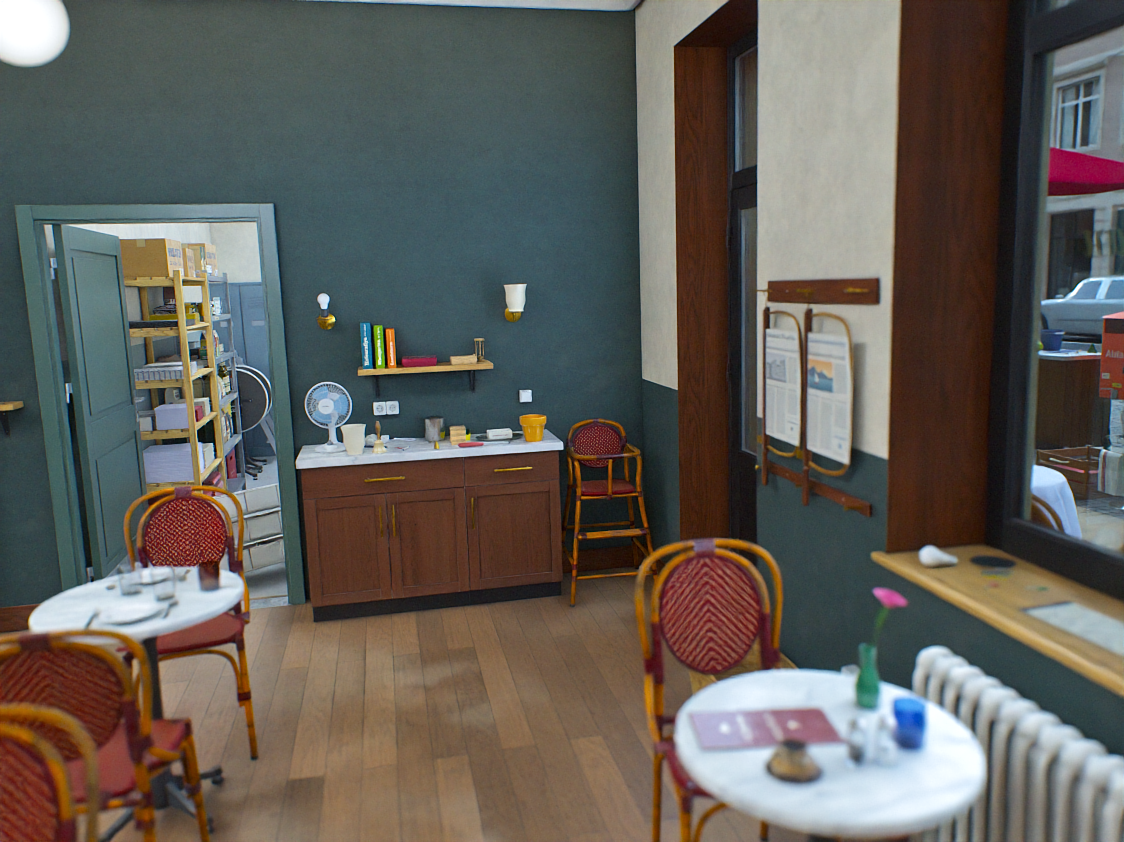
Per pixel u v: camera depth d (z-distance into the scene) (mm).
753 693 1977
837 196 2810
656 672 2440
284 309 4578
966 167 2538
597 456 4542
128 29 4254
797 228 3086
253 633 4359
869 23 2580
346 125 4517
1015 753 1910
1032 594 2293
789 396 3123
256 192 4472
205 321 6383
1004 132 2531
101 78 4258
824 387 2873
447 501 4481
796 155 3061
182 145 4371
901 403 2601
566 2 4584
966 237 2569
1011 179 2514
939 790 1590
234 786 3014
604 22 4716
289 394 4643
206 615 2611
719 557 2498
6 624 4501
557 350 4912
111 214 4291
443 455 4416
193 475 5693
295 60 4425
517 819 2768
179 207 4349
